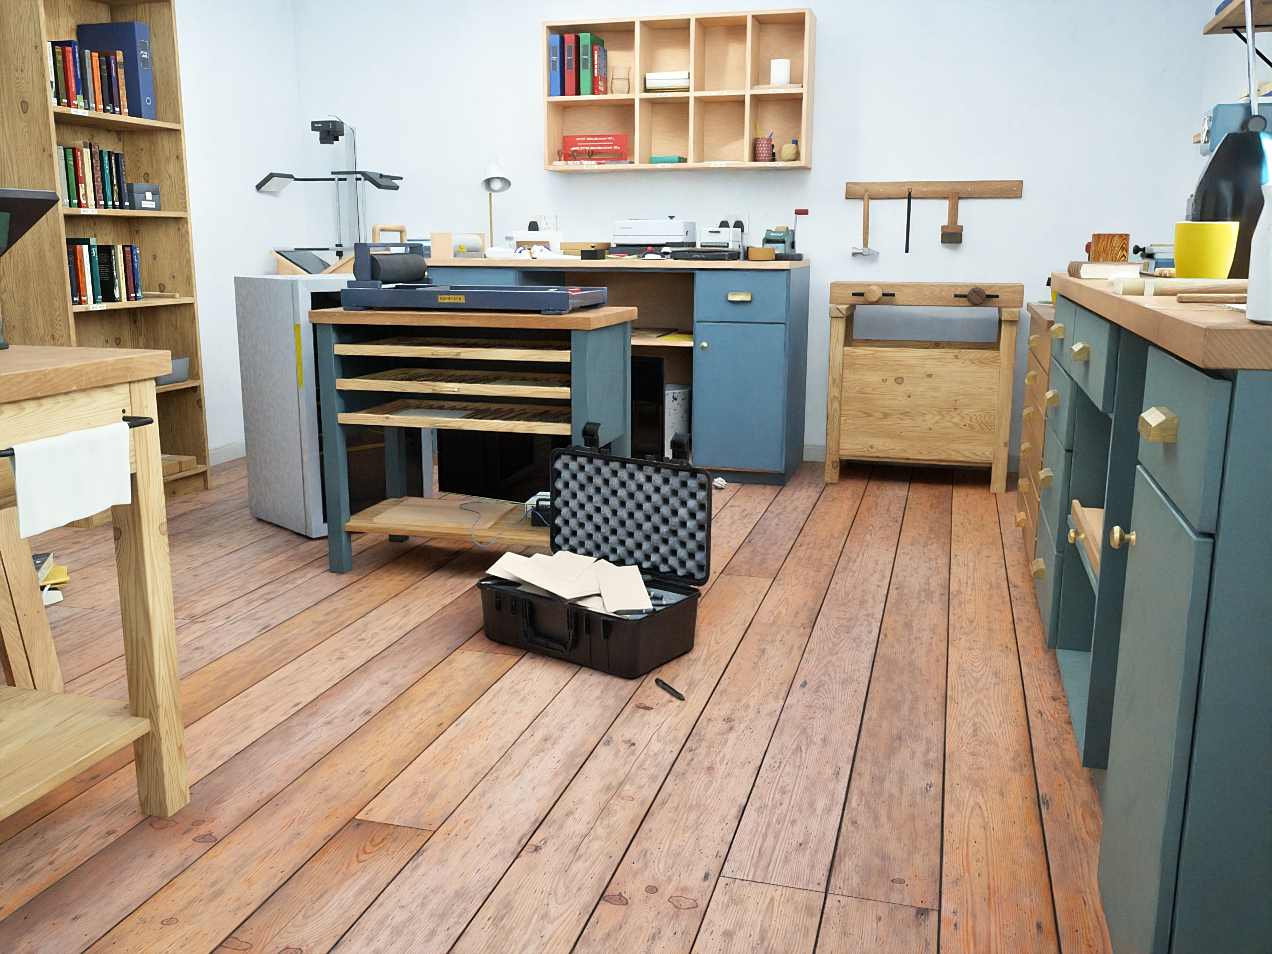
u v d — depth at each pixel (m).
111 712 1.930
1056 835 1.889
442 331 3.544
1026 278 4.708
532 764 2.141
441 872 1.775
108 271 3.942
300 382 3.620
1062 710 2.392
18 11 3.552
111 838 1.873
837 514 4.103
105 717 1.910
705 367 4.511
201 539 3.741
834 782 2.072
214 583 3.263
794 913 1.668
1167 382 1.300
